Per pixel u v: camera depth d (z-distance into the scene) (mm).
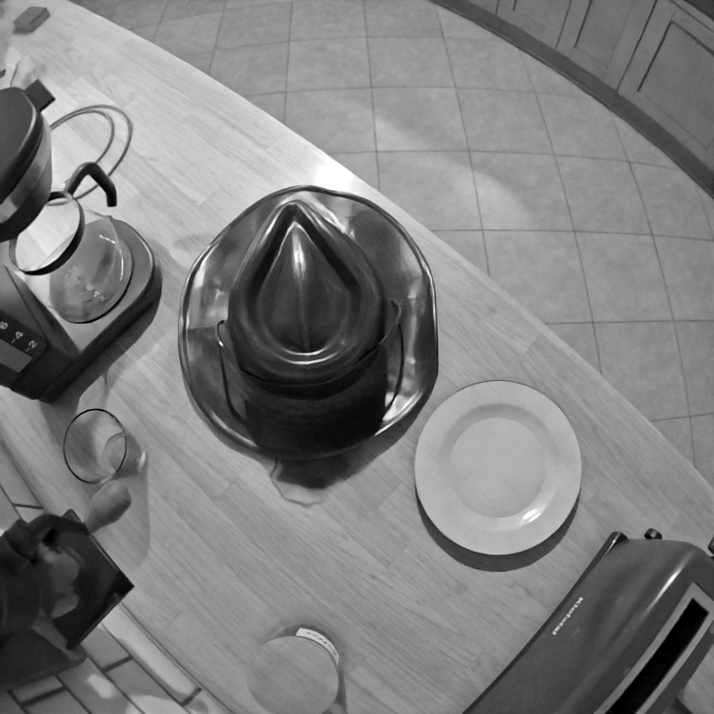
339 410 616
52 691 302
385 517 583
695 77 1329
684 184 1746
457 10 2016
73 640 358
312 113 1848
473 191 1732
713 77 1260
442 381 625
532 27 1742
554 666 422
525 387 600
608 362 1551
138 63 804
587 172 1754
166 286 671
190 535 581
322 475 598
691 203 1720
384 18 2013
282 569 569
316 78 1903
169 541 579
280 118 1846
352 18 2017
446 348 637
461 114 1834
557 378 622
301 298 517
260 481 598
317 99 1868
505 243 1673
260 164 720
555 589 551
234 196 706
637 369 1542
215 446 611
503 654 532
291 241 538
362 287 525
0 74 790
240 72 1931
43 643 331
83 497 595
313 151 724
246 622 552
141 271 636
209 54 1978
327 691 430
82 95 790
